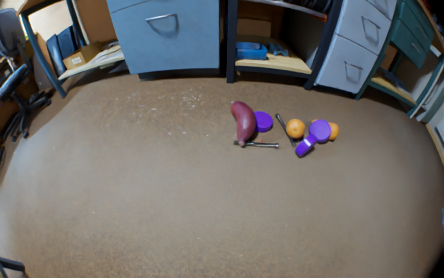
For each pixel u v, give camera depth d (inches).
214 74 29.48
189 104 23.83
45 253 7.90
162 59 24.14
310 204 13.88
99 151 18.71
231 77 26.08
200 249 11.93
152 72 28.98
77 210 13.18
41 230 9.86
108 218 13.20
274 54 25.82
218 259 11.31
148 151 18.64
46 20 19.35
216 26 19.17
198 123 21.28
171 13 17.17
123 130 20.99
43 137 21.13
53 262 7.63
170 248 11.90
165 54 23.32
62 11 20.36
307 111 22.71
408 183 11.86
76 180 15.71
